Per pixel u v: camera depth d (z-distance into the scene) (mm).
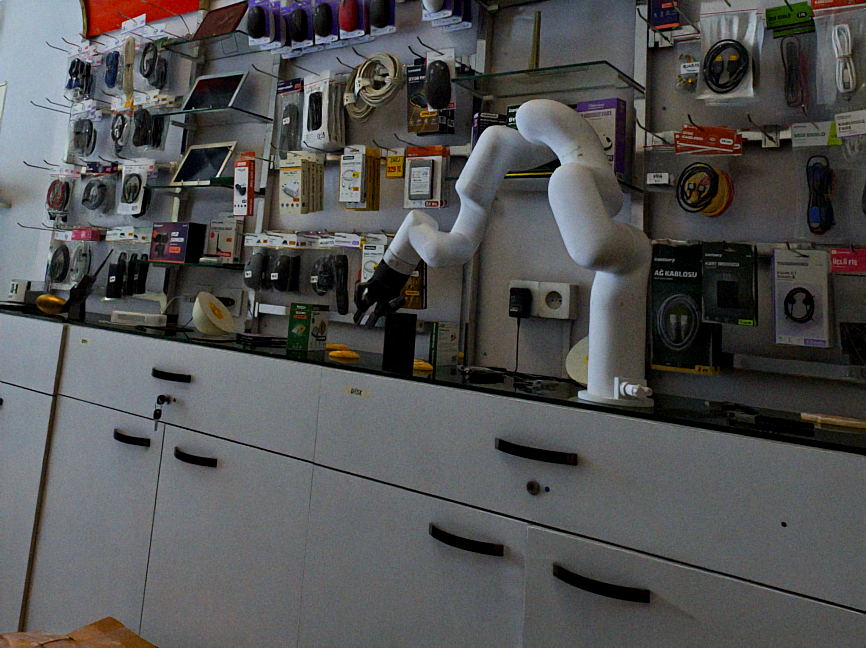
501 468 1405
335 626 1556
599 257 1349
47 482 2247
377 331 2160
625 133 1831
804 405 1508
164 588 1876
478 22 2112
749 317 1453
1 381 2502
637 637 1204
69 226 3169
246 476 1783
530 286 1860
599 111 1792
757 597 1123
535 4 2048
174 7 3015
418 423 1528
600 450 1304
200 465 1852
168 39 2990
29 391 2372
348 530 1581
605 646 1228
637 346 1375
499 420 1425
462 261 1754
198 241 2524
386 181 2240
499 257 1972
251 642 1683
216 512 1819
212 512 1826
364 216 2266
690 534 1197
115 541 2017
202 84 2730
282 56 2569
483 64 2076
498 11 2115
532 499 1359
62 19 3615
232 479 1807
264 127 2600
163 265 2683
